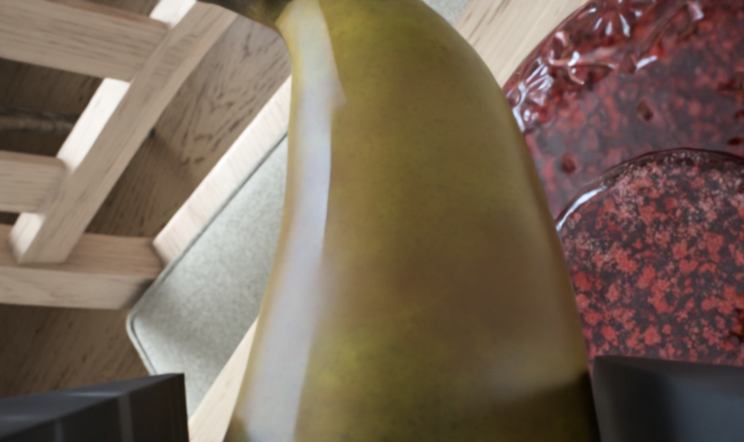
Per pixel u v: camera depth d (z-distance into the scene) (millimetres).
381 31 109
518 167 105
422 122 103
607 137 183
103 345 1513
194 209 817
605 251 165
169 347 797
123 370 1491
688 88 175
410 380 91
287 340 97
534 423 94
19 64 1614
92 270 785
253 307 748
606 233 164
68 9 616
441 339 93
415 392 91
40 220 728
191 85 1420
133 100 693
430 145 102
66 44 635
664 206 159
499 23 301
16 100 1617
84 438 86
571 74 188
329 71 109
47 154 1577
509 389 94
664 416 93
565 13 290
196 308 781
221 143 1391
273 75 1345
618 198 163
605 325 166
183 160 1427
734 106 171
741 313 154
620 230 163
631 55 182
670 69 177
